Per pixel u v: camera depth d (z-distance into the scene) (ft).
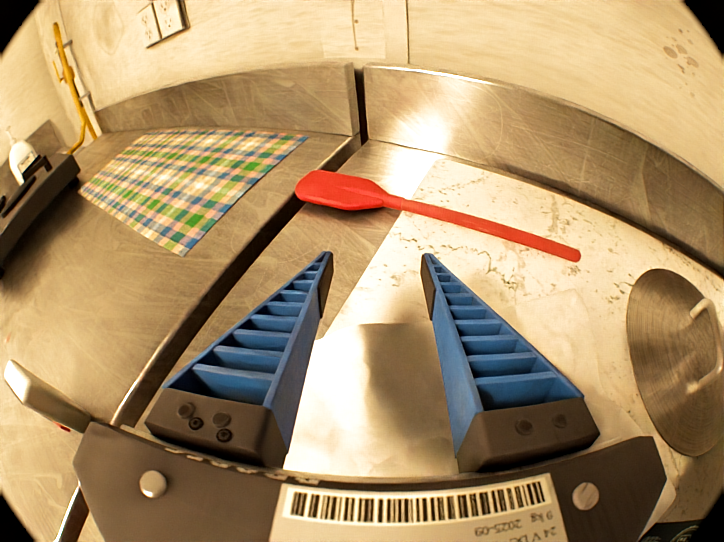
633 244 0.731
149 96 1.537
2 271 1.009
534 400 0.234
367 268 0.755
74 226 1.123
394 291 0.707
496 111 0.840
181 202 1.045
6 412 0.458
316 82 1.059
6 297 0.865
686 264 0.651
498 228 0.760
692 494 0.225
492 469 0.171
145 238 0.943
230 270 0.835
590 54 0.573
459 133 0.975
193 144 1.397
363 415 0.496
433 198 0.902
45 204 1.269
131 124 1.921
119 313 0.738
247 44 1.116
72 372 0.606
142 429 0.523
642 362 0.480
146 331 0.694
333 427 0.504
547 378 0.220
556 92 0.750
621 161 0.693
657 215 0.714
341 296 0.722
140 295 0.775
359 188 0.895
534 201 0.873
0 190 2.023
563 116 0.721
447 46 0.824
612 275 0.670
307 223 0.889
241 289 0.758
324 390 0.553
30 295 0.842
